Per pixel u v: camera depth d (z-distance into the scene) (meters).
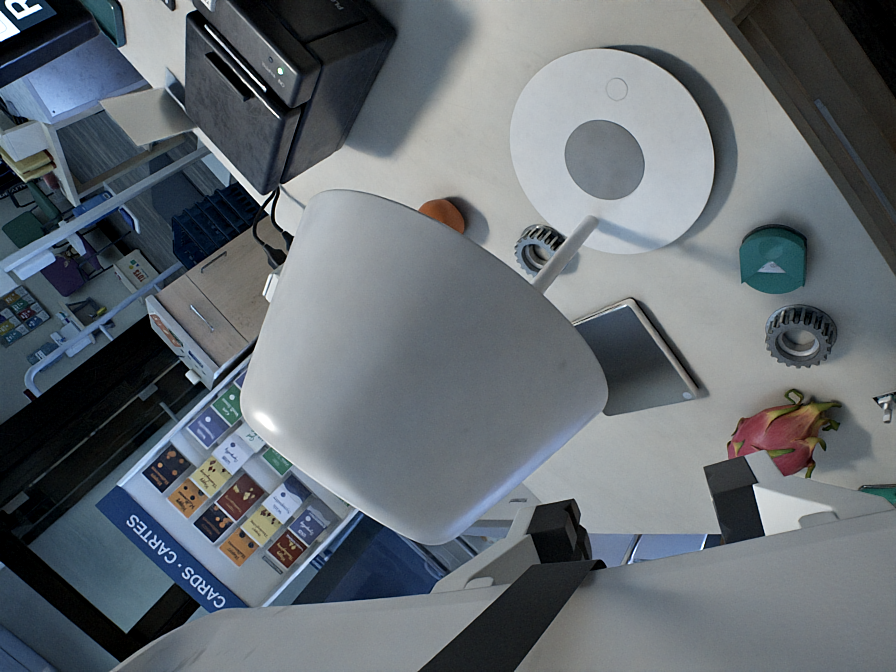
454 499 0.208
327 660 0.071
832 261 0.362
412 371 0.189
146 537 1.836
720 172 0.375
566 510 0.115
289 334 0.207
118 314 4.970
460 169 0.537
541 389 0.203
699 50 0.327
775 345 0.420
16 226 4.604
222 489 1.971
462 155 0.522
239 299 2.010
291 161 0.522
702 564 0.061
